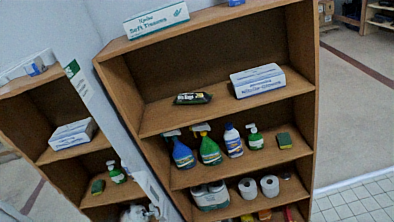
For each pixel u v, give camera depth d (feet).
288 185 4.550
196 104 3.276
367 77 9.343
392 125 6.874
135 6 2.893
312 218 5.369
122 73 3.089
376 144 6.497
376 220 4.841
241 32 3.193
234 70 3.521
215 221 4.416
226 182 5.011
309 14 2.389
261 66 3.211
